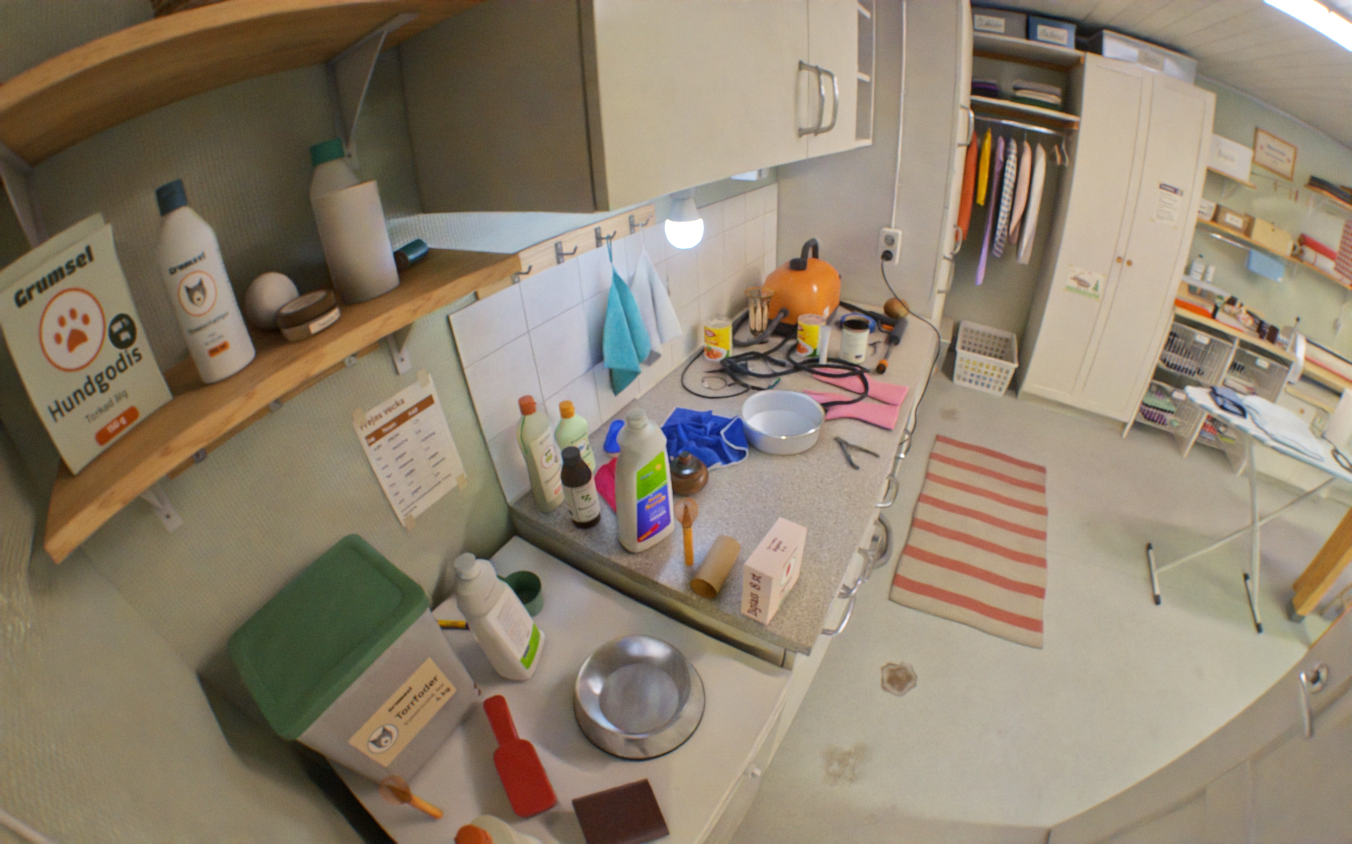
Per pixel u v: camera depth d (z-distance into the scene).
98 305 0.208
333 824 0.420
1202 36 0.970
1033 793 1.011
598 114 0.410
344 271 0.409
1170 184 1.617
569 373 0.992
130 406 0.254
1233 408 1.082
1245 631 1.185
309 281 0.500
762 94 0.657
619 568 0.821
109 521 0.303
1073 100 1.895
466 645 0.723
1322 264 1.296
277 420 0.504
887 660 1.501
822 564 0.792
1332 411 1.342
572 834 0.484
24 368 0.147
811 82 0.806
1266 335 1.637
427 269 0.502
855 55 1.000
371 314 0.399
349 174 0.440
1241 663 1.081
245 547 0.482
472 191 0.542
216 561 0.443
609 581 0.869
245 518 0.479
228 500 0.455
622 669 0.690
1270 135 1.297
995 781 1.079
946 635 1.549
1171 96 1.380
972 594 1.672
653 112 0.468
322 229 0.387
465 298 0.732
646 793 0.510
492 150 0.492
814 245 1.519
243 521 0.477
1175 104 1.388
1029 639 1.464
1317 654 0.304
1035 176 2.046
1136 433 2.408
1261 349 1.836
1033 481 2.147
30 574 0.143
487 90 0.450
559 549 0.908
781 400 1.148
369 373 0.616
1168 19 1.003
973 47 2.155
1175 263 1.786
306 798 0.420
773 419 1.135
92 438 0.219
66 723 0.102
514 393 0.873
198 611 0.417
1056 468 2.222
